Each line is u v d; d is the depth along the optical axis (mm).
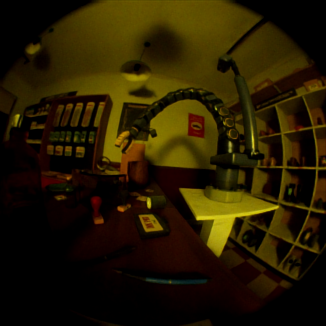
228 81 1369
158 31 597
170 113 1579
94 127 1331
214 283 69
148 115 463
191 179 1637
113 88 1398
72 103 1188
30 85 717
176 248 162
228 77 1270
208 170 1686
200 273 95
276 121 866
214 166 1724
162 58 1111
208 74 1334
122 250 132
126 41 731
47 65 573
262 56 530
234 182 356
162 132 1553
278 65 475
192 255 140
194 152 1650
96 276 67
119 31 525
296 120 565
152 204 331
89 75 1274
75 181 475
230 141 364
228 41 558
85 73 1218
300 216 423
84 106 1284
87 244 128
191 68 1271
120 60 1102
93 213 226
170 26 507
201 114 1687
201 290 60
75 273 55
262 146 1009
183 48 876
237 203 320
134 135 426
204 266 109
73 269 60
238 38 428
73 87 1233
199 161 1666
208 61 1042
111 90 1392
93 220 207
